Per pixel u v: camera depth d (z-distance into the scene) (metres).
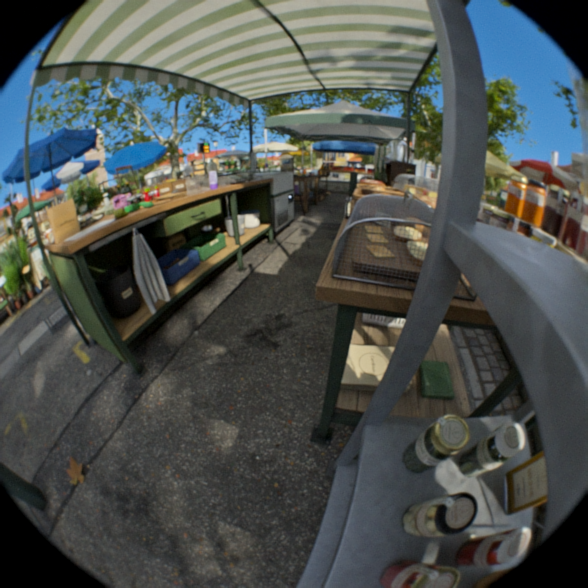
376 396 0.330
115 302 0.985
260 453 0.736
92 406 0.754
